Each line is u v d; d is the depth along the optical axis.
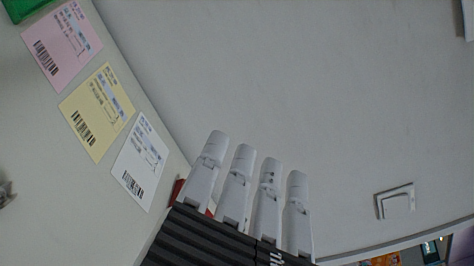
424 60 0.403
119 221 0.385
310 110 0.491
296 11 0.403
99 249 0.338
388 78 0.433
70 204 0.317
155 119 0.524
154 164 0.489
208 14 0.425
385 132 0.489
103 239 0.349
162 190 0.492
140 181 0.446
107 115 0.413
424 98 0.438
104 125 0.403
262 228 0.142
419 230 0.622
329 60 0.436
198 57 0.468
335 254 0.710
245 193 0.161
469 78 0.398
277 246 0.135
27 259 0.243
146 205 0.444
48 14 0.336
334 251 0.703
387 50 0.408
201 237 0.104
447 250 4.343
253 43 0.441
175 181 0.533
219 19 0.428
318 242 0.689
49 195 0.292
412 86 0.432
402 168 0.527
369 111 0.472
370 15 0.385
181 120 0.543
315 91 0.470
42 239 0.268
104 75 0.424
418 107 0.450
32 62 0.304
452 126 0.455
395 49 0.405
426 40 0.385
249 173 0.179
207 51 0.460
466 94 0.415
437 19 0.362
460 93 0.417
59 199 0.304
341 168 0.549
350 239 0.668
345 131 0.502
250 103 0.501
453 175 0.515
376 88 0.447
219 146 0.187
